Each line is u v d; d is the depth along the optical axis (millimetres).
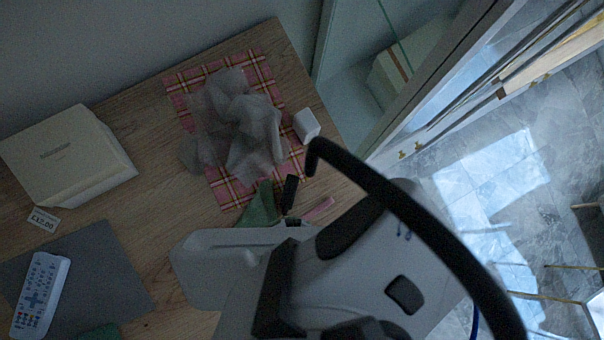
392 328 62
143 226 433
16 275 406
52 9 289
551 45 604
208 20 398
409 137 714
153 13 348
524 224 1548
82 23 316
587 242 1623
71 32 318
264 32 442
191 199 441
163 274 442
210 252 130
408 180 66
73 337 417
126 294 431
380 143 550
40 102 374
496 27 274
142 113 422
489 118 1472
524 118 1504
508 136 1496
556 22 402
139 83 419
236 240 166
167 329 449
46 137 352
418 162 1425
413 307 76
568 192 1580
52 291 396
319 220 476
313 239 86
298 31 521
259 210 445
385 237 64
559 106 1534
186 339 454
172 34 388
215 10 390
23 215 406
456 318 1519
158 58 411
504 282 1552
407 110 429
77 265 418
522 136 1510
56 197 363
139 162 426
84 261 419
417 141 885
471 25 278
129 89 417
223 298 146
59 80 361
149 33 369
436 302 82
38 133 350
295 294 64
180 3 355
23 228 407
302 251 83
